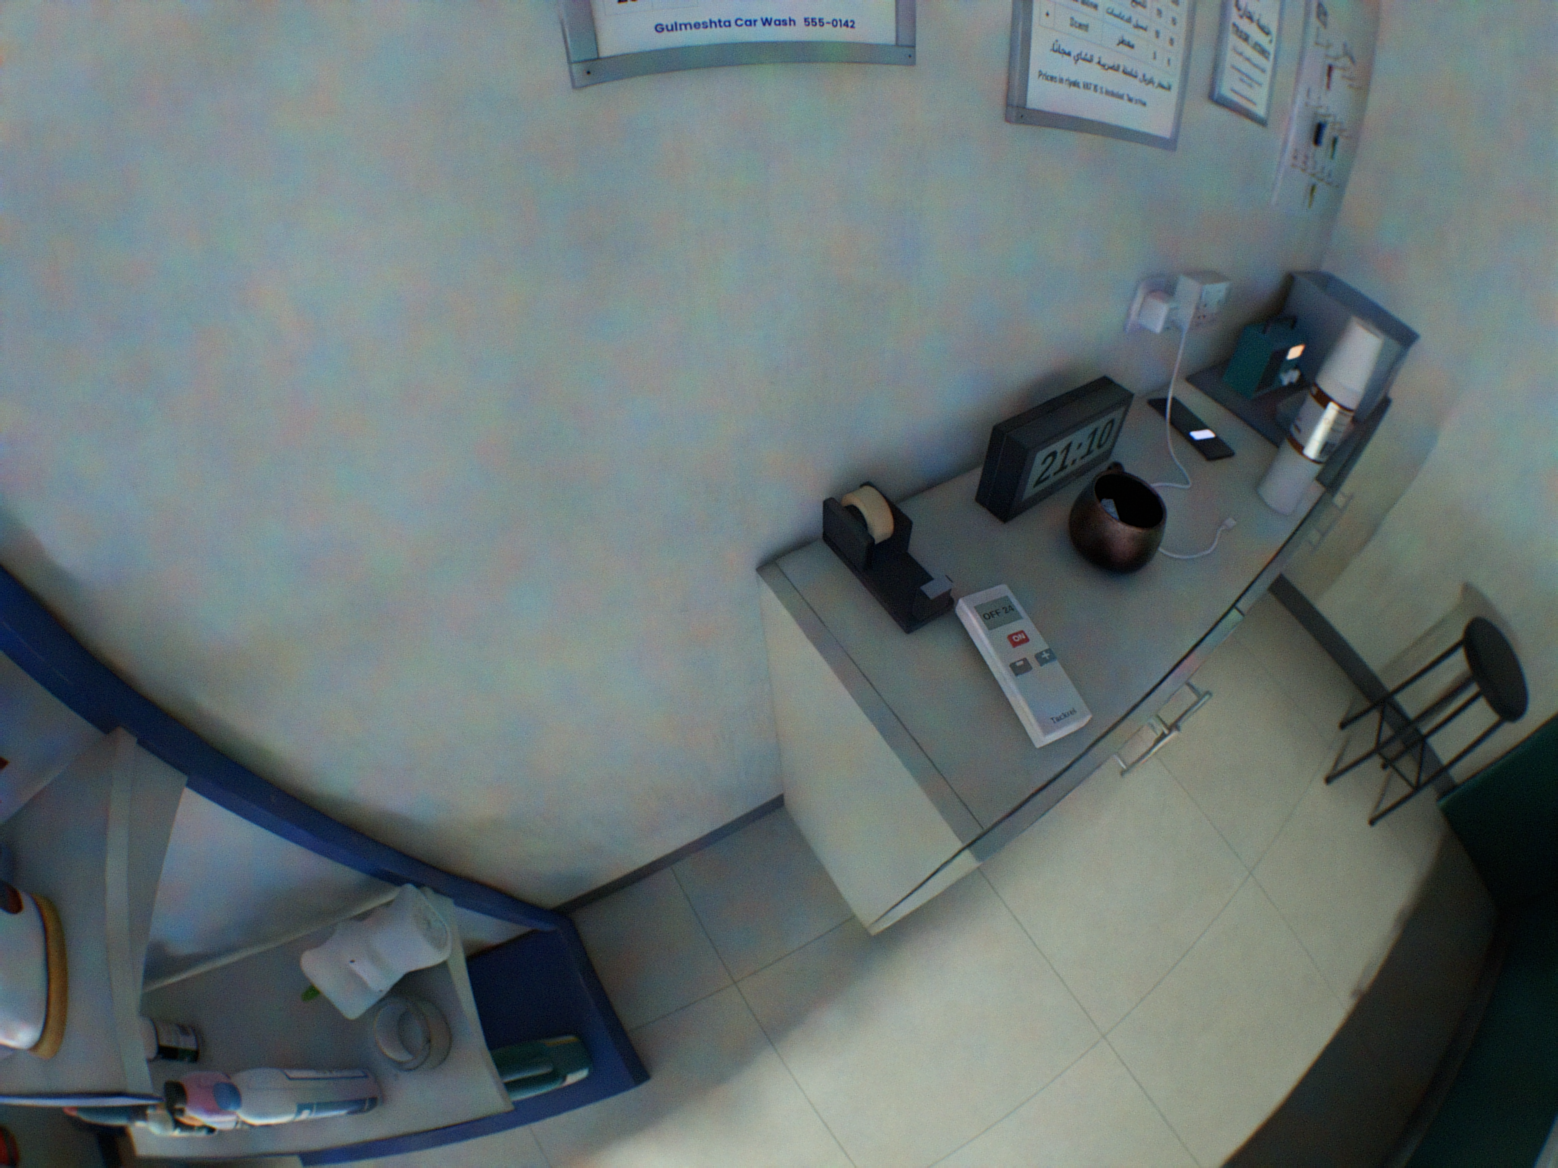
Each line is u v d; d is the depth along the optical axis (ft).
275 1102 0.906
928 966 3.404
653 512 1.592
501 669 1.697
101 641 0.776
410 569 1.276
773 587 1.886
